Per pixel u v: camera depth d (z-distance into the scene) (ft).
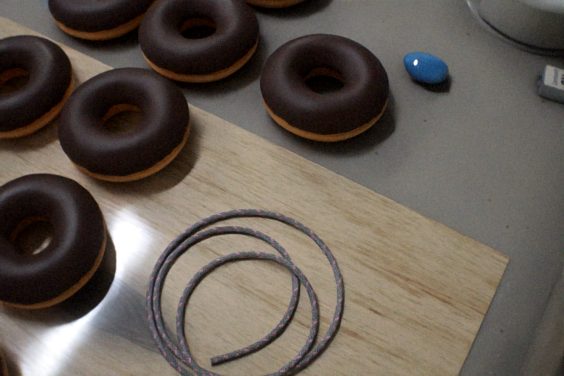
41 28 1.942
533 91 1.852
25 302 1.372
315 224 1.593
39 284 1.365
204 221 1.573
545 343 1.278
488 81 1.866
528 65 1.908
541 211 1.633
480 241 1.583
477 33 1.972
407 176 1.679
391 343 1.435
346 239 1.573
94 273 1.505
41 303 1.389
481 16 1.975
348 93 1.663
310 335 1.426
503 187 1.669
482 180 1.679
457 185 1.669
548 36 1.867
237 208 1.611
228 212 1.587
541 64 1.913
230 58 1.757
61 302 1.462
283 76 1.681
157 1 1.856
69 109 1.610
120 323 1.442
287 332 1.444
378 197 1.639
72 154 1.570
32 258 1.393
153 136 1.571
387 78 1.737
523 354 1.427
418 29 1.970
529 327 1.463
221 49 1.743
